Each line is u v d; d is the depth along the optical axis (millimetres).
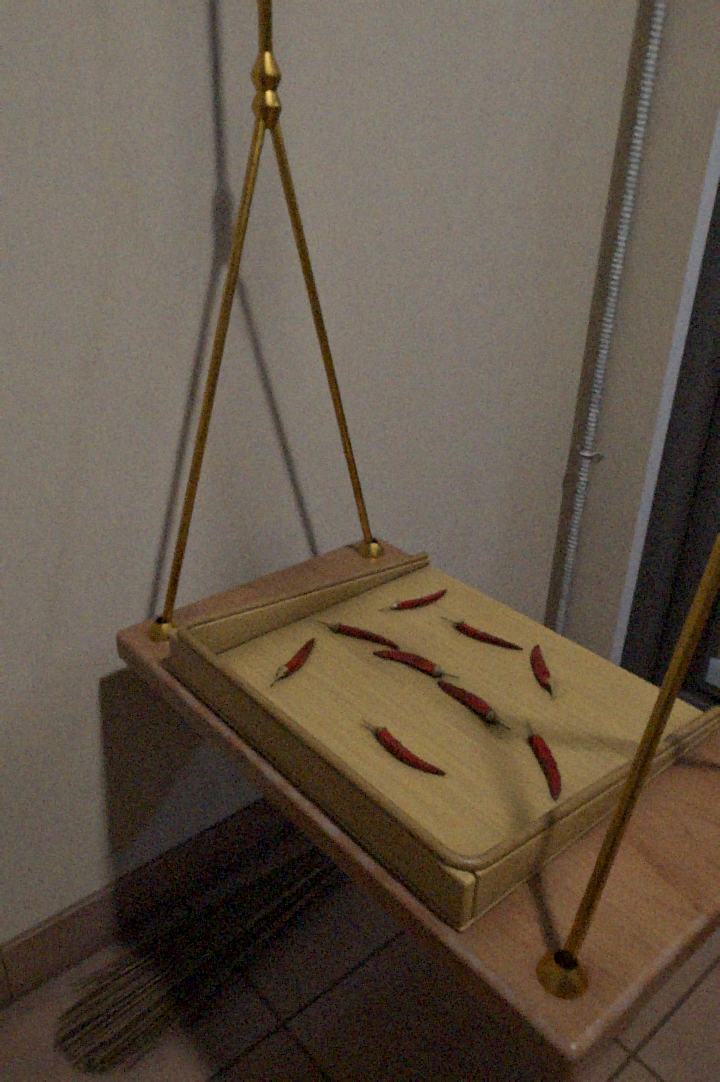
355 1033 1071
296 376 1038
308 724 804
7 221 764
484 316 1221
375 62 952
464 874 599
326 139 946
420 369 1175
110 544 953
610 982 586
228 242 913
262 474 1059
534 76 1116
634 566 1484
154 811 1150
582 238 1302
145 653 906
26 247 782
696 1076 1038
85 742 1032
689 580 1492
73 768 1034
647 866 674
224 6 821
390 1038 1067
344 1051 1051
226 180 886
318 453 1108
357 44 929
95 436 894
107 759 1064
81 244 813
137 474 943
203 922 1162
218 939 1133
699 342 1298
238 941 1145
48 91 748
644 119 1212
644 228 1275
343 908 1231
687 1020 1100
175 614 973
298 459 1089
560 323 1343
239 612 897
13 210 763
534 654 906
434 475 1277
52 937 1097
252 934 1150
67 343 839
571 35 1133
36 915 1081
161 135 825
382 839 658
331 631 942
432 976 1142
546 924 625
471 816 708
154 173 834
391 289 1088
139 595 1004
